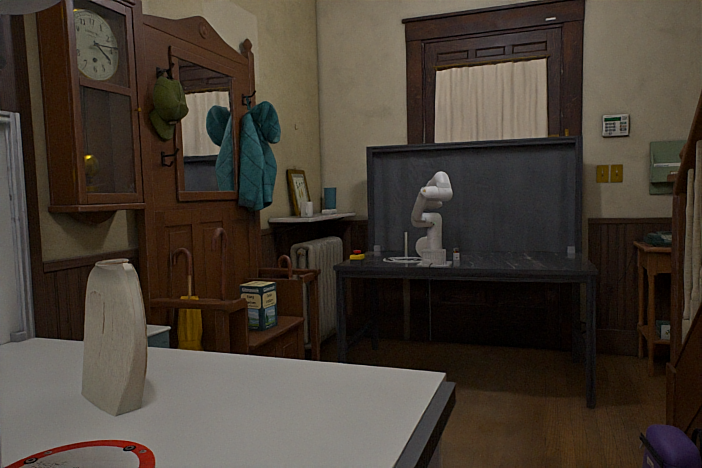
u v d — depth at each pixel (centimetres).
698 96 341.4
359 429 97.8
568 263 299.6
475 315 397.4
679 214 226.7
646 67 349.1
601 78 357.8
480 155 364.5
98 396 112.0
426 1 390.1
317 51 419.5
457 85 385.5
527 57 369.0
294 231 378.6
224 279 225.7
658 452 173.8
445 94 389.4
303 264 352.7
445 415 109.6
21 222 165.2
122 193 207.9
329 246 380.3
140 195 217.0
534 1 363.5
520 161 357.0
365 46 407.2
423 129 398.0
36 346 159.5
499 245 365.7
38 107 189.7
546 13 363.4
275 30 354.3
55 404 114.2
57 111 189.2
